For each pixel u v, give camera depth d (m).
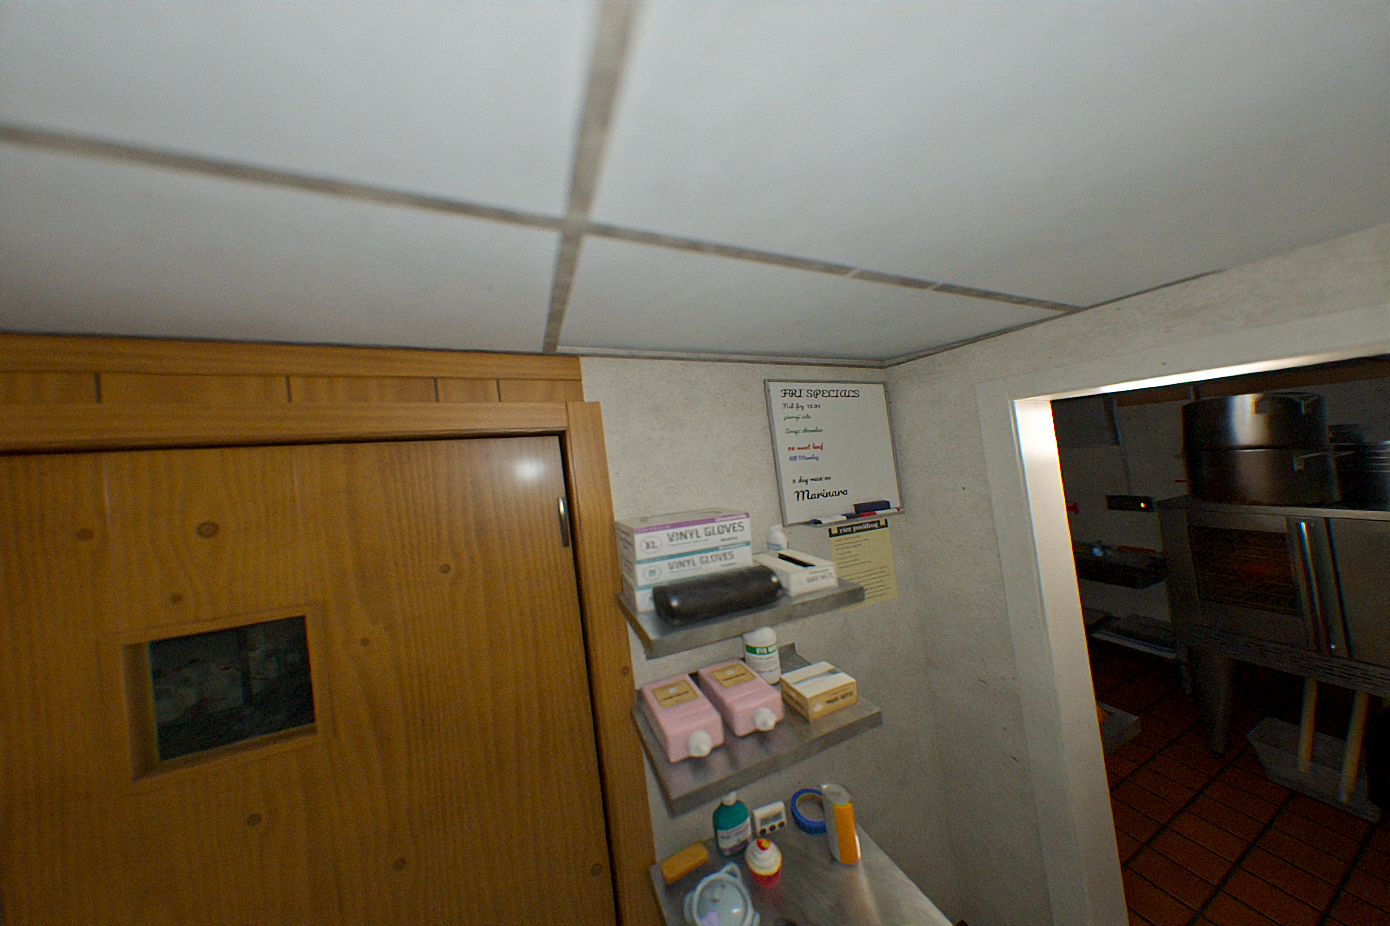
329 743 0.664
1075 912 0.842
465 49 0.212
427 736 0.717
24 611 0.549
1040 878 0.908
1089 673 0.891
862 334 0.817
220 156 0.269
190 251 0.370
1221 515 1.542
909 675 1.094
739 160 0.306
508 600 0.784
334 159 0.278
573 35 0.210
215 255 0.379
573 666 0.822
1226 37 0.233
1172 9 0.216
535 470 0.821
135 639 0.583
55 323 0.497
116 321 0.503
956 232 0.430
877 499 1.083
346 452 0.701
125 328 0.526
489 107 0.247
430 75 0.224
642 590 0.679
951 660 1.051
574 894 0.791
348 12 0.191
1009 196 0.372
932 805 1.092
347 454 0.701
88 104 0.227
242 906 0.610
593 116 0.258
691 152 0.295
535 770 0.780
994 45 0.229
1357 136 0.323
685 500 0.871
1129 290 0.646
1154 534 2.445
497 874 0.743
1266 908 1.139
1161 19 0.221
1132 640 2.290
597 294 0.539
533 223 0.365
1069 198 0.382
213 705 2.285
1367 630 1.293
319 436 0.632
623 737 0.770
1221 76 0.259
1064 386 0.765
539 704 0.792
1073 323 0.751
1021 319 0.774
